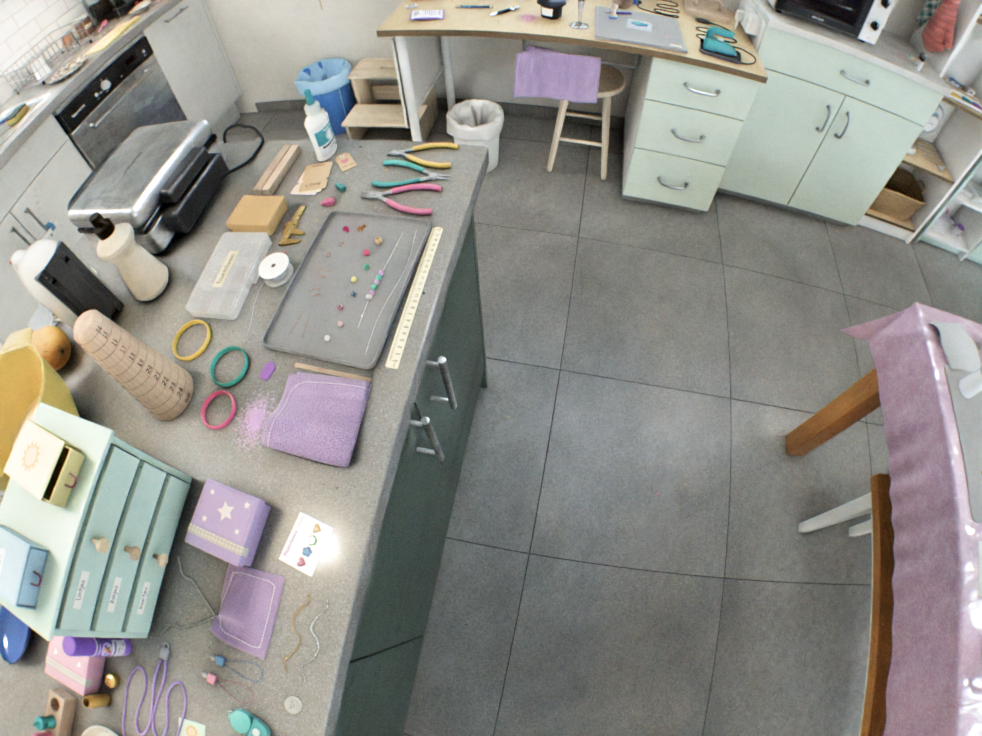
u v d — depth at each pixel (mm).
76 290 533
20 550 288
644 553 1327
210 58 1923
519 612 1263
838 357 1603
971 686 470
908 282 1779
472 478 1442
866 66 1173
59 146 1258
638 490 1413
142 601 411
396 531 718
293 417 529
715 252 1826
